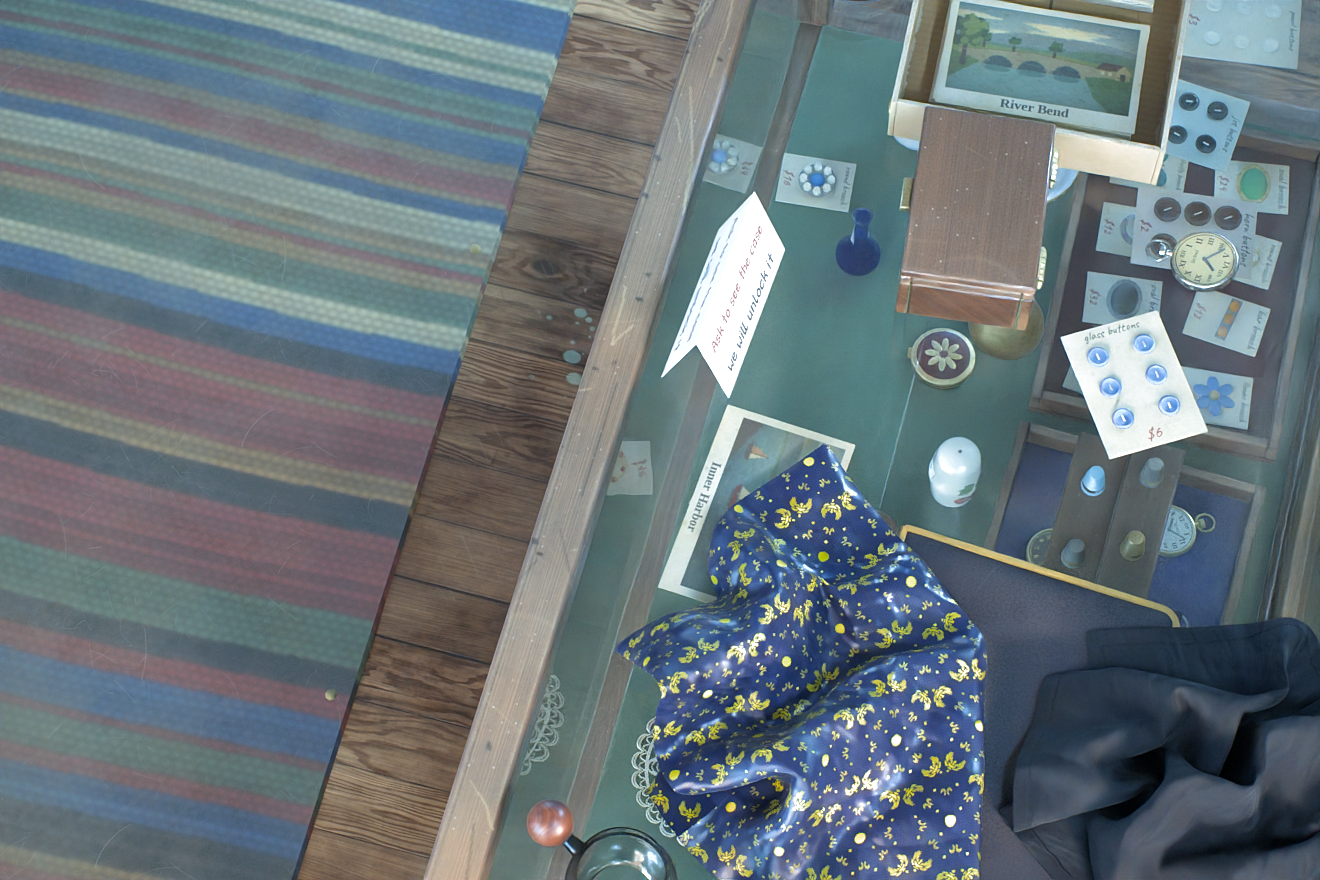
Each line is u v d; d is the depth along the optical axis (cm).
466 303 308.7
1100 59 211.6
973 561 196.5
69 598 294.8
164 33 322.1
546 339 307.5
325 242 311.5
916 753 189.4
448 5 323.7
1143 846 186.9
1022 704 192.3
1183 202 239.3
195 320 307.7
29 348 306.3
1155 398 202.7
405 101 318.7
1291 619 194.7
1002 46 212.0
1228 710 187.3
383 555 296.9
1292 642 192.8
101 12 323.2
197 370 305.3
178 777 287.2
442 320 307.8
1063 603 195.2
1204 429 201.7
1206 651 195.0
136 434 302.3
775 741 186.6
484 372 305.9
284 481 300.2
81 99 318.6
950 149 203.9
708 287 201.7
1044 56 211.6
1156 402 202.6
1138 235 238.1
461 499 300.0
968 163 203.5
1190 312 264.7
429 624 294.4
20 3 323.6
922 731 189.6
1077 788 186.8
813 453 198.9
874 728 188.2
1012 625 194.5
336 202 313.5
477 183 314.6
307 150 316.1
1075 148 207.6
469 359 306.5
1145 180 209.4
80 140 316.5
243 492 299.7
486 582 296.3
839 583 195.0
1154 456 226.8
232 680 291.3
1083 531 226.0
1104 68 211.2
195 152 316.0
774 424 201.8
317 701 290.5
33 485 299.9
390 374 305.2
